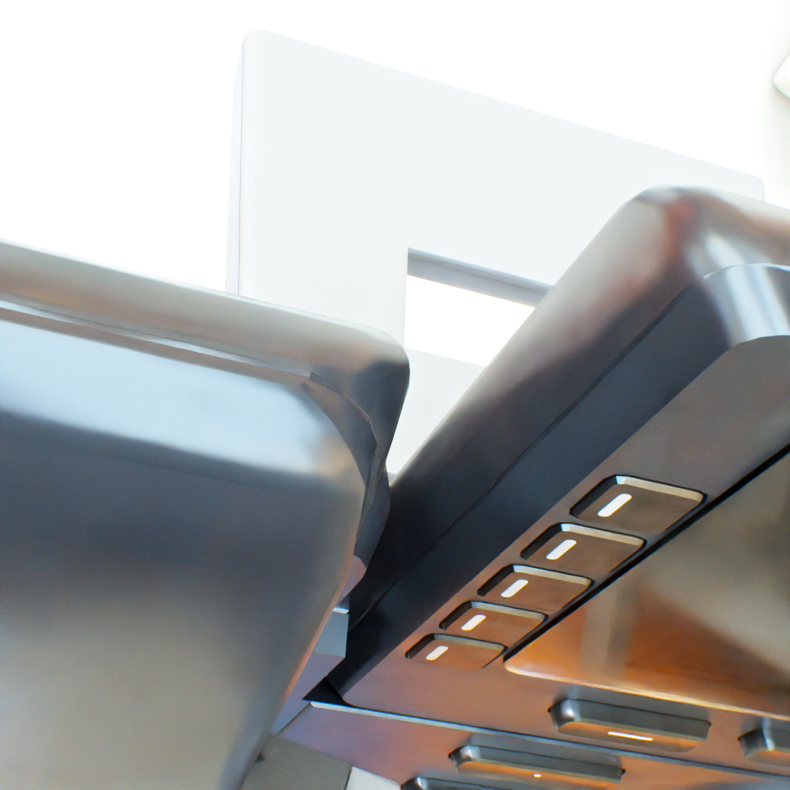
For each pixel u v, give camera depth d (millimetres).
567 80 409
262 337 89
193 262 412
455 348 425
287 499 88
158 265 412
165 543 89
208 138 404
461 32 404
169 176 406
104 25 395
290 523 89
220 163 406
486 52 405
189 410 85
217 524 88
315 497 88
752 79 414
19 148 401
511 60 407
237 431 86
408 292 420
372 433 91
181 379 85
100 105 400
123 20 395
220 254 412
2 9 392
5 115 398
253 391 86
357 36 401
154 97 401
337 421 88
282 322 91
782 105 416
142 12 395
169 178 406
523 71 408
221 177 407
